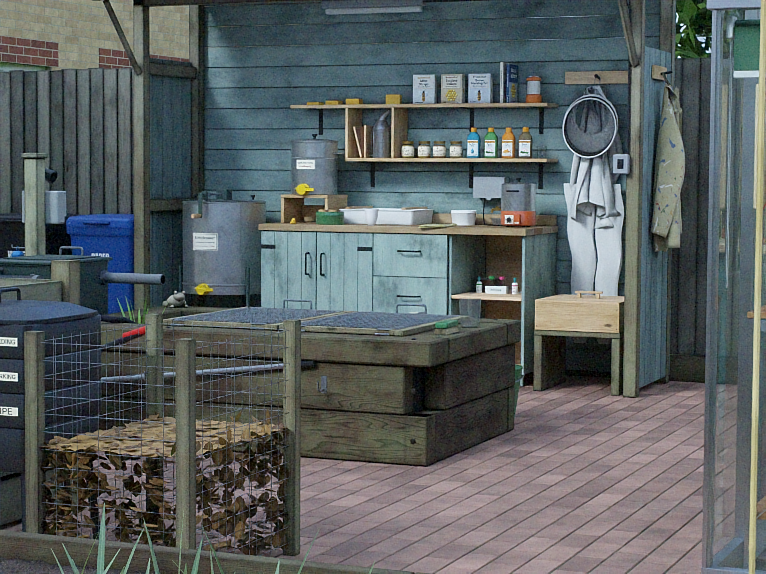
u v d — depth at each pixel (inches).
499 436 304.47
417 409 278.67
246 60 418.72
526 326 373.13
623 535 222.72
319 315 305.93
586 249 385.90
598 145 379.77
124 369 292.83
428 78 395.41
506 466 274.06
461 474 266.48
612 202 381.36
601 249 384.39
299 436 209.72
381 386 274.83
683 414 333.48
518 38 392.07
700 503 244.58
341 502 243.51
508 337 305.05
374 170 407.45
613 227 383.08
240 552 211.64
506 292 382.27
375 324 289.04
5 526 226.02
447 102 394.39
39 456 192.30
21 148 448.33
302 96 413.58
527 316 373.55
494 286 383.20
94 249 415.32
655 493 251.85
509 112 393.96
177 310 328.26
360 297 385.16
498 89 394.63
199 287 398.08
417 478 263.17
